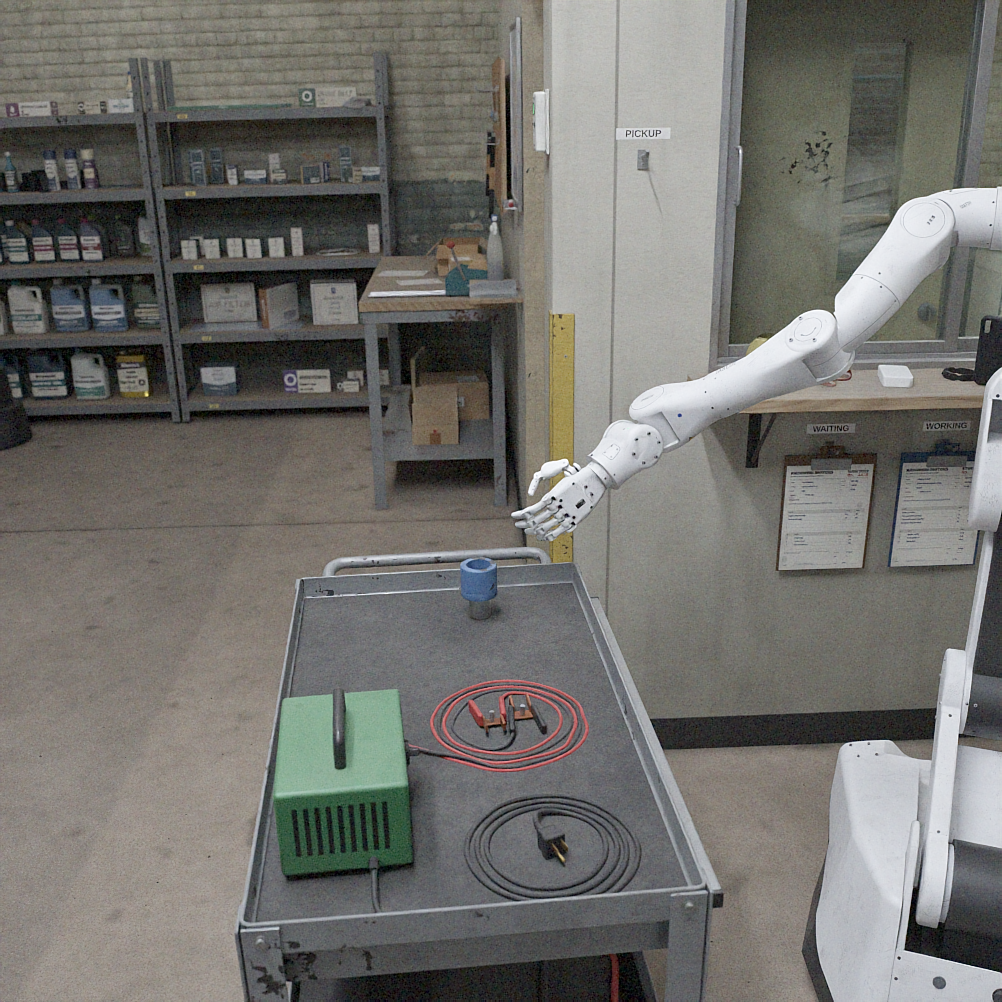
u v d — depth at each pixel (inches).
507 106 185.39
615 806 52.36
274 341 244.44
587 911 44.57
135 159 229.04
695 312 97.20
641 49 88.99
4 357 232.10
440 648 67.68
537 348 147.04
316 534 171.71
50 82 222.82
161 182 213.71
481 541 167.88
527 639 68.60
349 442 216.87
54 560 163.67
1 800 107.11
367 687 63.36
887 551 106.48
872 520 105.20
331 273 239.30
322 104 215.26
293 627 68.29
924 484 103.02
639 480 102.91
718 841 99.72
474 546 166.08
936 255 67.44
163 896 93.87
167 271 220.12
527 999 57.83
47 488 194.39
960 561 106.14
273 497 187.90
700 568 106.49
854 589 107.89
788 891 93.17
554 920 44.56
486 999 57.88
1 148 227.37
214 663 133.01
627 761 55.88
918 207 67.82
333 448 213.37
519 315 162.19
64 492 192.22
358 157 230.55
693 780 108.73
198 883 95.44
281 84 224.78
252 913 45.65
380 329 226.04
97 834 102.00
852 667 111.18
